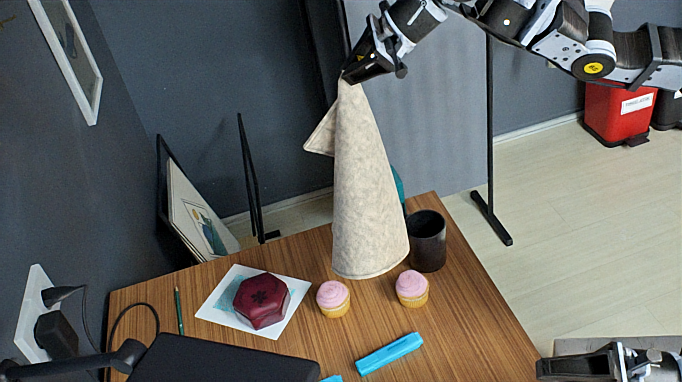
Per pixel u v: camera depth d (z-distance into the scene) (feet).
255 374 1.609
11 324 2.599
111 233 4.428
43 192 3.376
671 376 1.973
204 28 6.450
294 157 7.774
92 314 3.580
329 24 6.198
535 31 2.408
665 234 7.104
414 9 2.259
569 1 2.384
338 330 3.384
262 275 3.536
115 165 5.102
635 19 8.570
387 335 3.327
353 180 2.642
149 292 3.751
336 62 6.467
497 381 3.039
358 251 2.710
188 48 6.506
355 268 2.728
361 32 5.472
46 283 2.984
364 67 2.404
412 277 3.418
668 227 7.192
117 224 4.651
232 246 7.093
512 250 7.119
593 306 6.360
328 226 4.096
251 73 6.926
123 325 3.554
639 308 6.286
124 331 3.517
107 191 4.640
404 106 6.119
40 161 3.465
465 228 7.494
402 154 6.441
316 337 3.359
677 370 1.986
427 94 6.130
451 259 3.746
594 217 7.444
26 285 2.844
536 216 7.553
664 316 6.178
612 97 8.053
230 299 3.629
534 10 2.468
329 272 3.750
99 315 3.691
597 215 7.468
